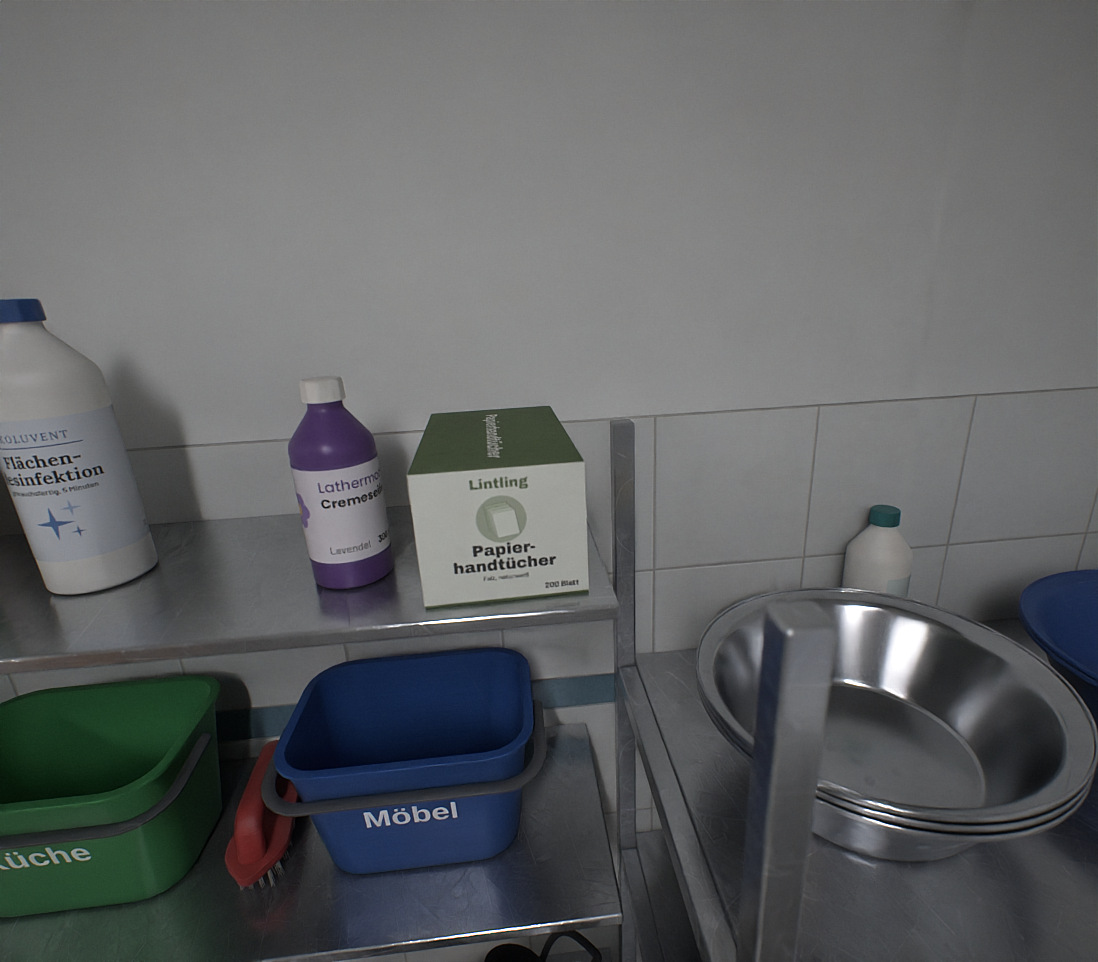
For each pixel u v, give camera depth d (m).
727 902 0.465
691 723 0.655
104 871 0.569
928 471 0.743
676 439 0.696
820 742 0.279
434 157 0.584
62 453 0.470
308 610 0.463
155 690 0.682
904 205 0.642
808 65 0.589
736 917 0.453
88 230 0.575
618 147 0.597
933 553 0.784
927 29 0.589
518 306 0.637
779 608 0.274
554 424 0.556
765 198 0.626
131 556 0.522
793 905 0.315
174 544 0.604
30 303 0.460
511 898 0.584
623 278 0.639
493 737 0.735
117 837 0.552
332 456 0.454
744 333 0.671
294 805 0.537
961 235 0.659
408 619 0.444
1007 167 0.639
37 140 0.548
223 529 0.638
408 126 0.573
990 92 0.613
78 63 0.532
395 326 0.632
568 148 0.592
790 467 0.722
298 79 0.552
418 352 0.643
